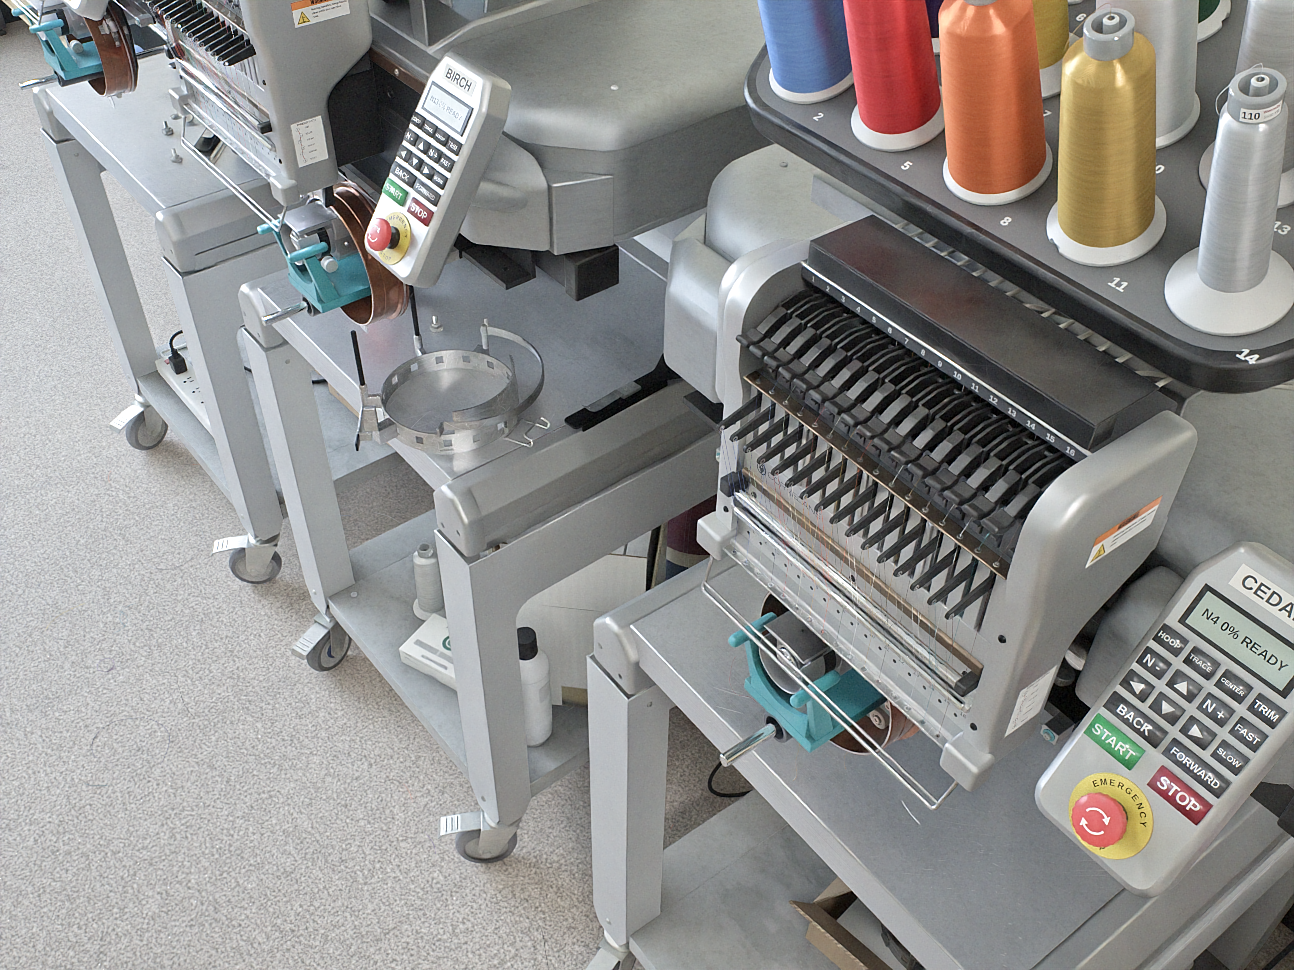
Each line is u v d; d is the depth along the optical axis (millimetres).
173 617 2414
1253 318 686
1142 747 739
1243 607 706
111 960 1913
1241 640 705
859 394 771
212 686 2295
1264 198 630
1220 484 838
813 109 886
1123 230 725
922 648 809
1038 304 843
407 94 1327
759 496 923
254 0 1205
